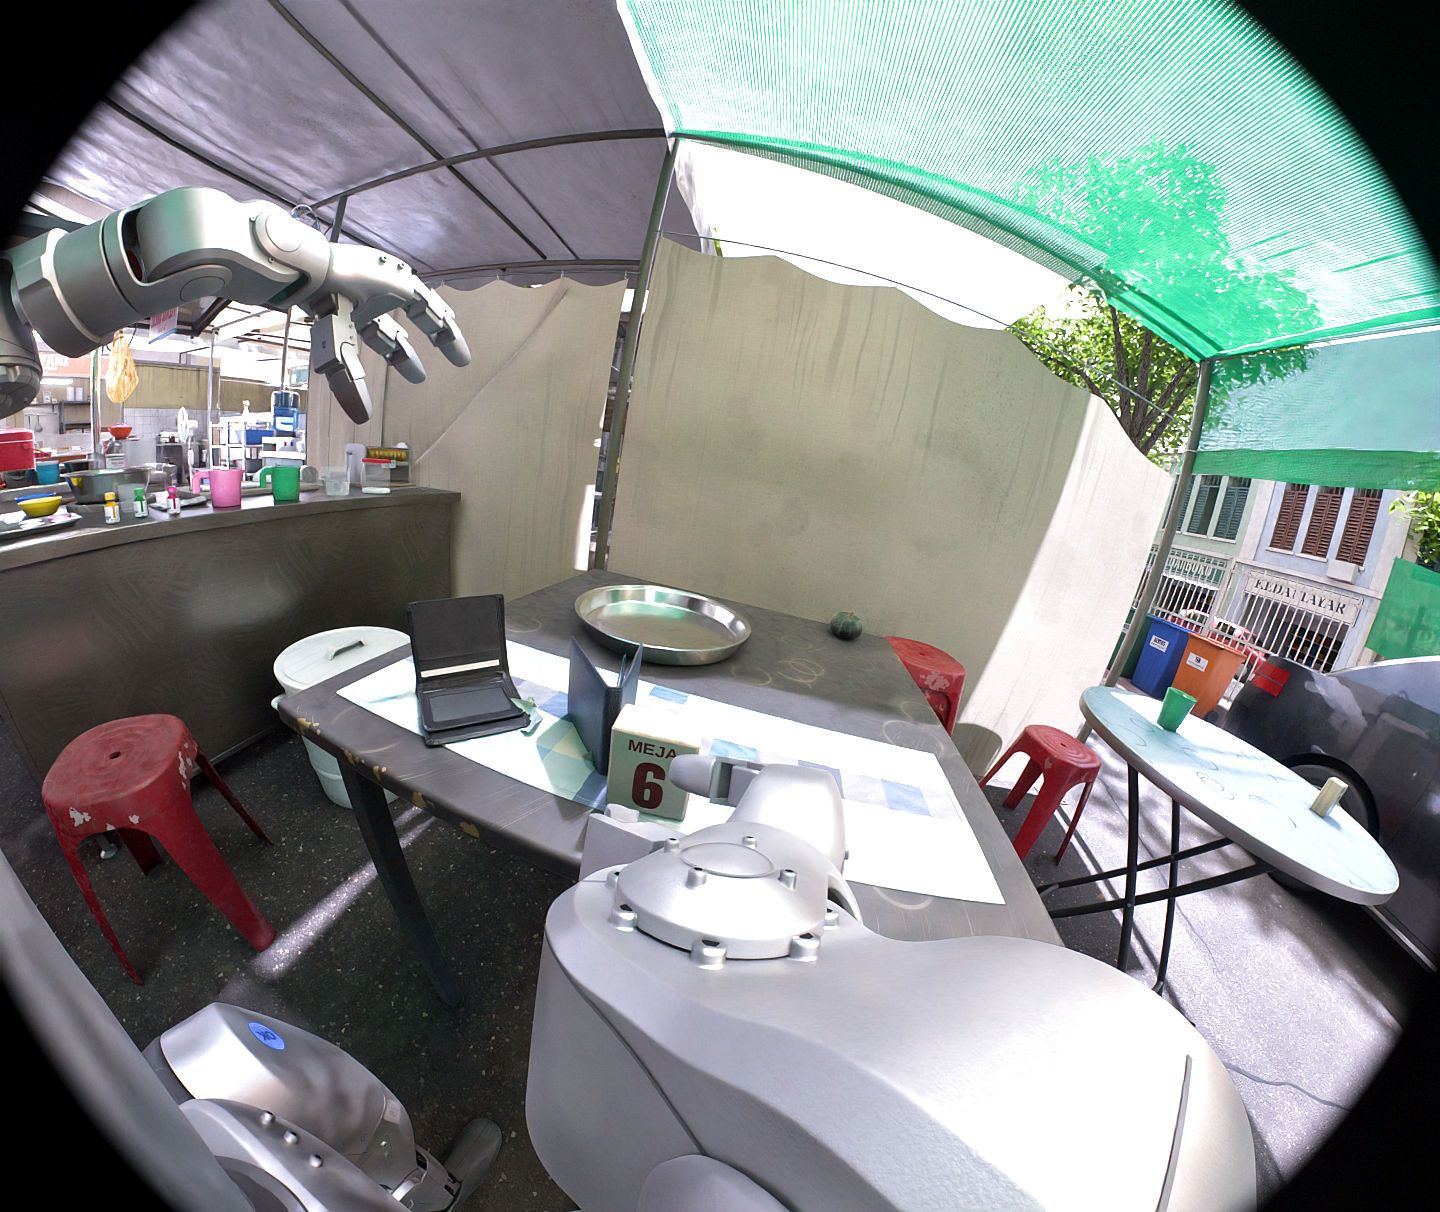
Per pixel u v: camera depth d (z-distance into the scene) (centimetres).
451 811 25.9
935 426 126.3
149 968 29.5
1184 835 128.4
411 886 43.6
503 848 25.7
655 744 27.6
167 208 6.4
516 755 32.8
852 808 34.6
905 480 133.4
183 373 383.4
